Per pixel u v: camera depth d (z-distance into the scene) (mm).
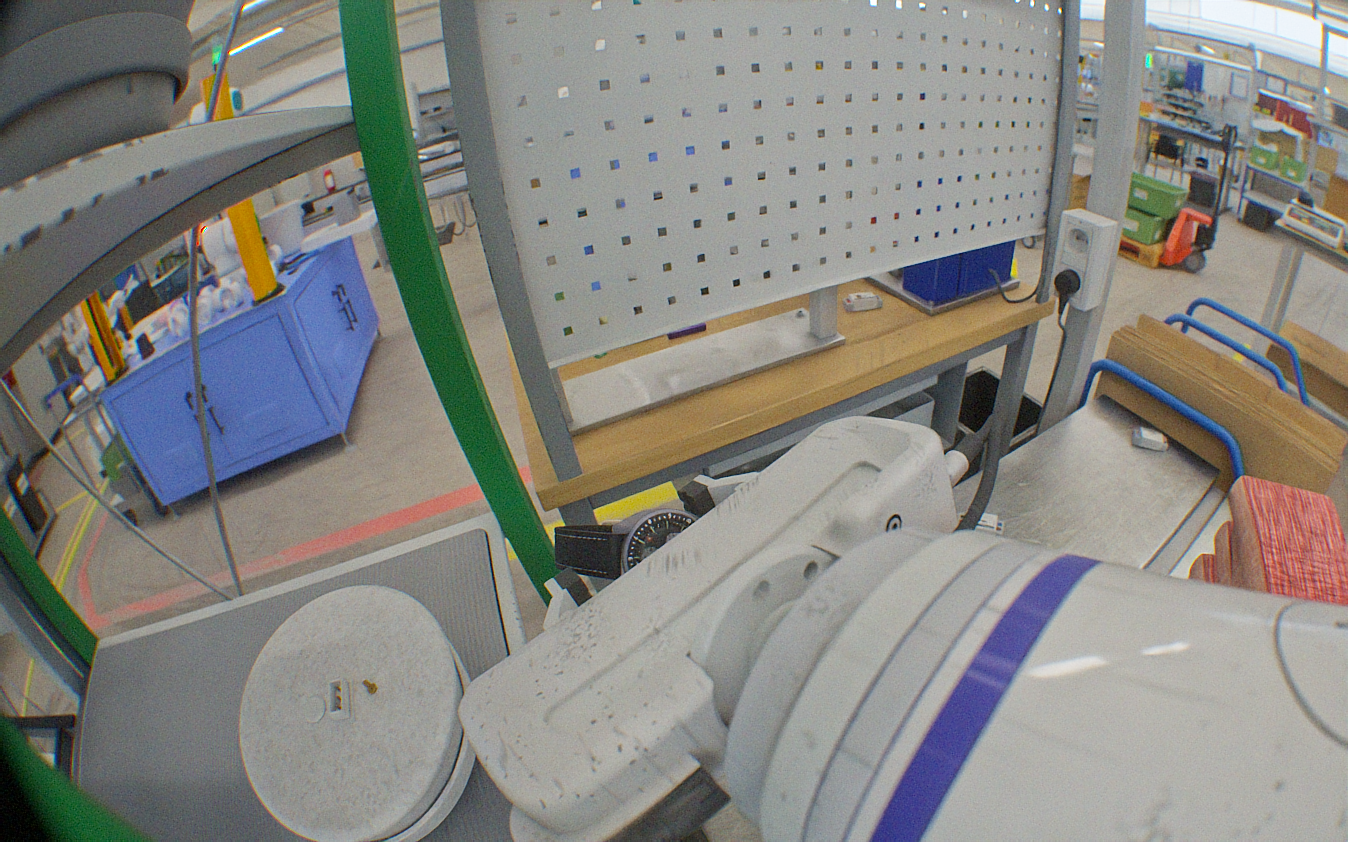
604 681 138
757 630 144
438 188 2834
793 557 151
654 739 114
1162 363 793
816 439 231
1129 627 67
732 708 139
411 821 181
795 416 694
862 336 800
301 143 247
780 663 97
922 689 75
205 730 201
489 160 379
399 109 262
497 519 443
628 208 488
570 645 153
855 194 610
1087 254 702
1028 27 610
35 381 1555
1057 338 2546
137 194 60
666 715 119
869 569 108
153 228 189
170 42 72
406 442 2052
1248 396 687
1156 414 829
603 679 139
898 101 575
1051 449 768
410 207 297
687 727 120
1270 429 617
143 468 1289
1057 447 770
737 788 94
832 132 556
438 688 237
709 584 165
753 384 706
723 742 127
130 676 193
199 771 165
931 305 848
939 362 846
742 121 501
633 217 495
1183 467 699
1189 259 3309
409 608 282
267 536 1512
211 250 1599
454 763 223
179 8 73
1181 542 605
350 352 2266
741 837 360
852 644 88
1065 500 677
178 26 74
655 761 114
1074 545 610
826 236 619
